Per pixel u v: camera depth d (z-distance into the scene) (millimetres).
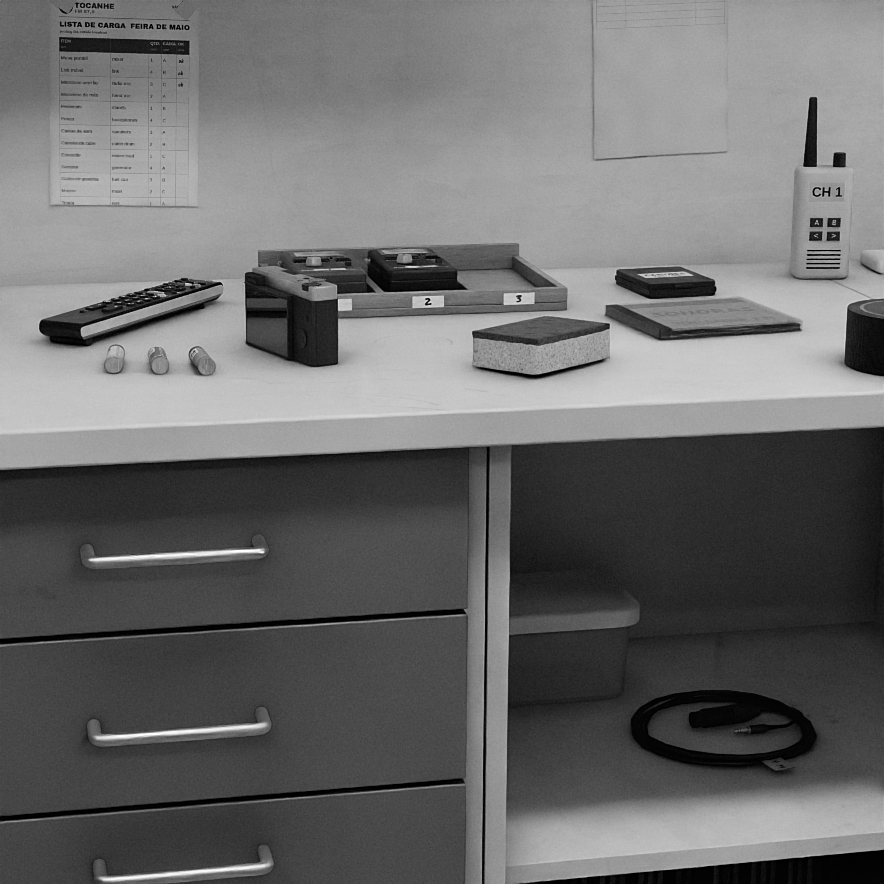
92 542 1563
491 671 1677
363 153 2138
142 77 2072
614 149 2191
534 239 2199
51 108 2061
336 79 2113
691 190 2221
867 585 2336
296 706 1630
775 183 2239
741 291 2066
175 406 1583
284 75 2101
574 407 1594
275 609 1607
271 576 1599
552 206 2194
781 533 2297
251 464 1574
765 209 2244
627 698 2115
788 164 2237
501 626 1669
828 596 2329
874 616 2348
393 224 2163
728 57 2193
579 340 1709
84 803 1614
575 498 2236
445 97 2141
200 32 2074
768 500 2284
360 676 1635
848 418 1643
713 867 2226
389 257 1996
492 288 2030
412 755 1662
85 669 1587
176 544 1577
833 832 1812
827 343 1823
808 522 2301
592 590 2149
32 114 2059
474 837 1711
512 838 1797
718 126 2208
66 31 2045
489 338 1698
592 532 2250
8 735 1587
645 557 2271
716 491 2269
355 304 1920
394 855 1680
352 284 1935
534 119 2166
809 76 2217
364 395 1621
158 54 2069
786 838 1800
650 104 2187
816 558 2314
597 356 1731
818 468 2287
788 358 1762
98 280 2114
